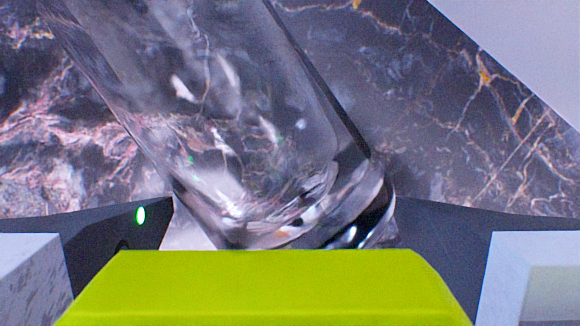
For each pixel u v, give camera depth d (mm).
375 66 155
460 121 158
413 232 105
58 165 161
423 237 97
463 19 145
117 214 86
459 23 150
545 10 110
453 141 159
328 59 155
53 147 160
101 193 162
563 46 118
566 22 108
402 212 115
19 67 155
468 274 72
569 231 64
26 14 152
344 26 153
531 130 159
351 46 154
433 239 90
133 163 161
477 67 155
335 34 154
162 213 116
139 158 160
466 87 156
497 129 159
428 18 153
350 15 153
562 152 160
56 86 156
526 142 160
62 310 64
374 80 156
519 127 159
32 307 57
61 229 70
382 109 158
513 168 161
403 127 159
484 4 128
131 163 161
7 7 152
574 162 161
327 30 153
